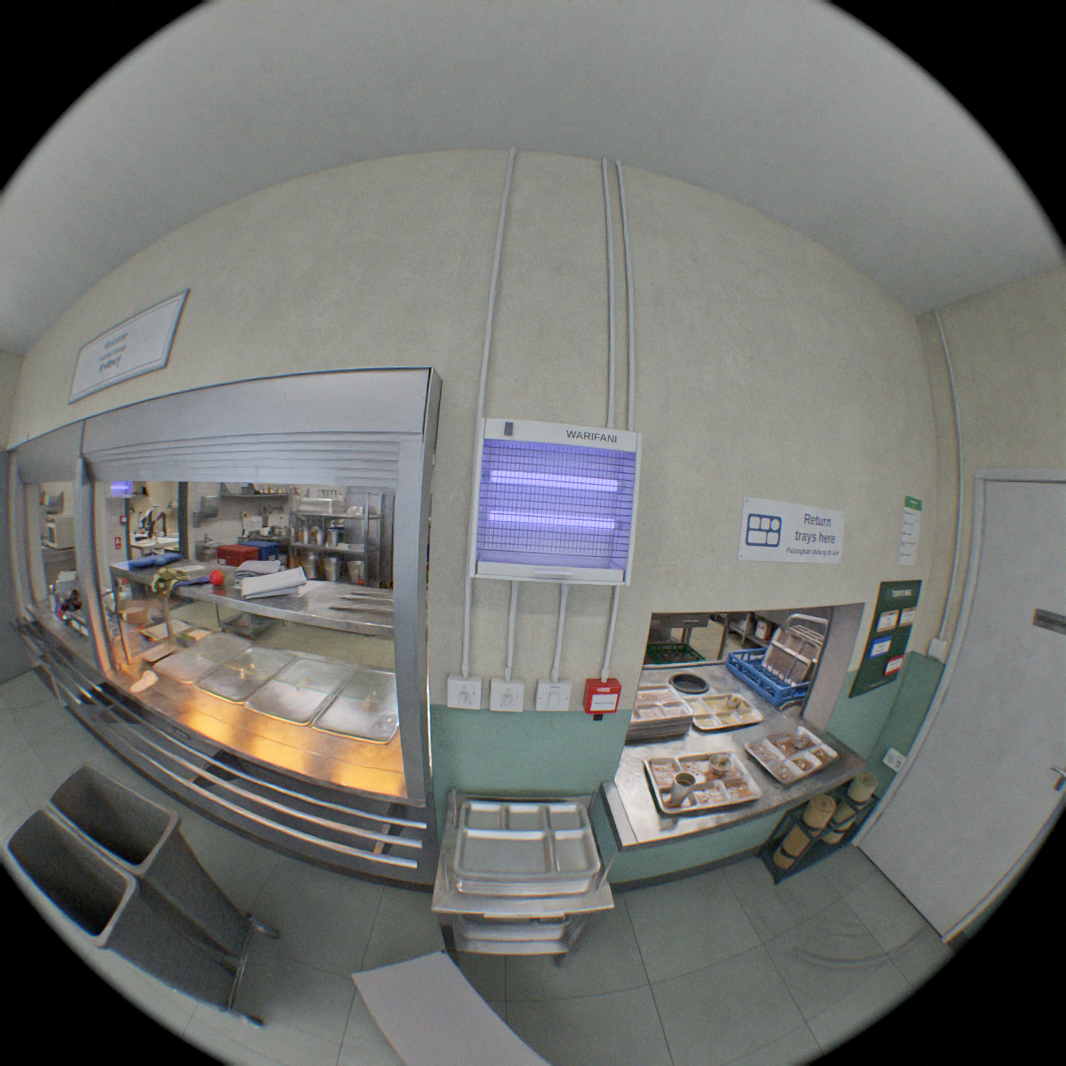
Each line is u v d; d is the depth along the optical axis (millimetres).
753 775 814
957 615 689
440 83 407
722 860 992
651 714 1184
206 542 3958
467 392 797
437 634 844
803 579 865
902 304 780
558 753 885
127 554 2469
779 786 726
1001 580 452
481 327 783
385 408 704
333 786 771
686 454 823
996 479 492
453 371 791
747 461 829
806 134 304
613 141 628
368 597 1089
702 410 814
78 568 684
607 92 424
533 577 715
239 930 346
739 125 401
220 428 690
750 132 410
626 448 694
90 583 736
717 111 381
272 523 5846
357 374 695
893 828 572
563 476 763
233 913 383
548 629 850
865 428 832
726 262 775
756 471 832
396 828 787
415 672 743
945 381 716
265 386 687
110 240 447
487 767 884
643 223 760
